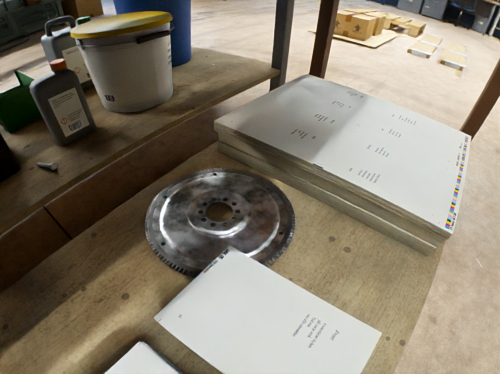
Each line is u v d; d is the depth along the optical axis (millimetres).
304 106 659
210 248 462
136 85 669
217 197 539
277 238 484
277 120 608
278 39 875
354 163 507
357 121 618
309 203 552
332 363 232
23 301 388
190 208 516
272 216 511
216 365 233
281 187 583
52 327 363
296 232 502
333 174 486
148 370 252
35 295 398
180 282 431
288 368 230
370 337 248
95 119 714
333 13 718
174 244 467
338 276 438
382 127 604
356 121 617
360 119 625
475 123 648
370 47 1944
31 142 646
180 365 339
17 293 397
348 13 1984
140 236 492
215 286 292
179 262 448
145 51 610
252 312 271
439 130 611
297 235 497
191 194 549
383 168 499
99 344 352
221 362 235
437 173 493
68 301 396
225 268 308
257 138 557
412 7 4379
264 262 450
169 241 472
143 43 591
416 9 4357
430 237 433
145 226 500
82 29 578
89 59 604
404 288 416
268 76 923
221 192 547
